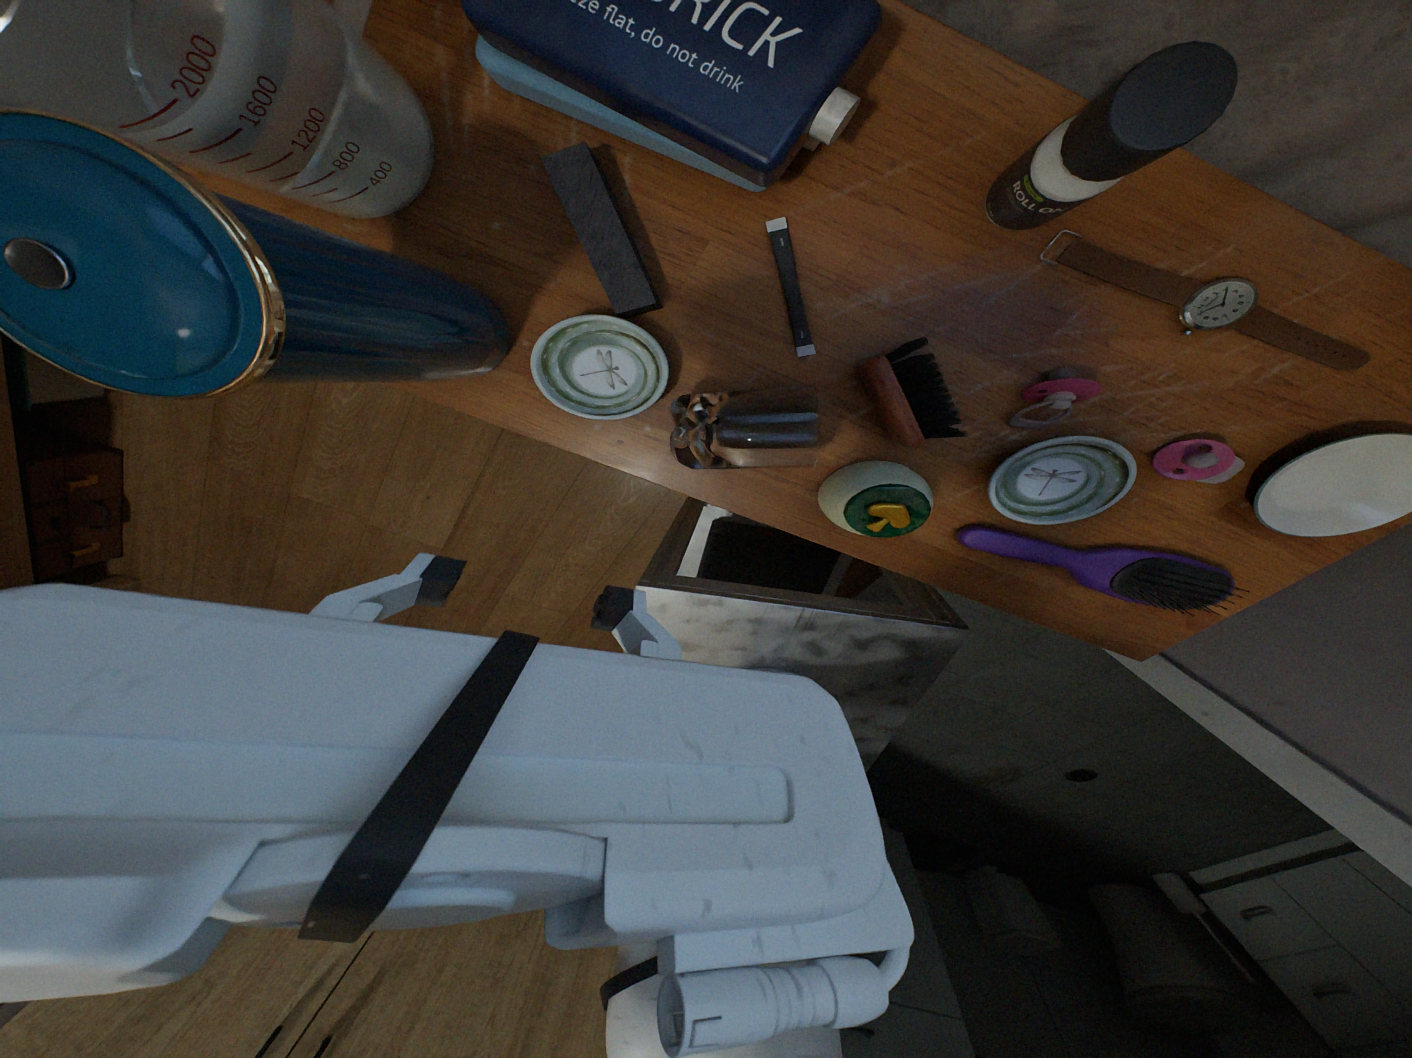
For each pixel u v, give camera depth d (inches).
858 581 52.24
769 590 24.76
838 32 8.12
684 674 5.32
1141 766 64.38
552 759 3.97
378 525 53.80
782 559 40.38
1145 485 14.29
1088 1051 65.60
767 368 13.42
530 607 58.54
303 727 3.44
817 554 39.81
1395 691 17.06
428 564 5.93
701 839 3.72
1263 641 21.16
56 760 2.86
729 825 3.91
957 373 13.06
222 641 3.80
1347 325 11.71
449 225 12.22
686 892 3.35
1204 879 75.11
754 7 8.05
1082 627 17.30
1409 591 18.40
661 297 12.69
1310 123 8.90
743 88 8.60
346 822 3.03
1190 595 15.25
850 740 5.33
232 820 2.90
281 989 31.81
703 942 3.49
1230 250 11.12
